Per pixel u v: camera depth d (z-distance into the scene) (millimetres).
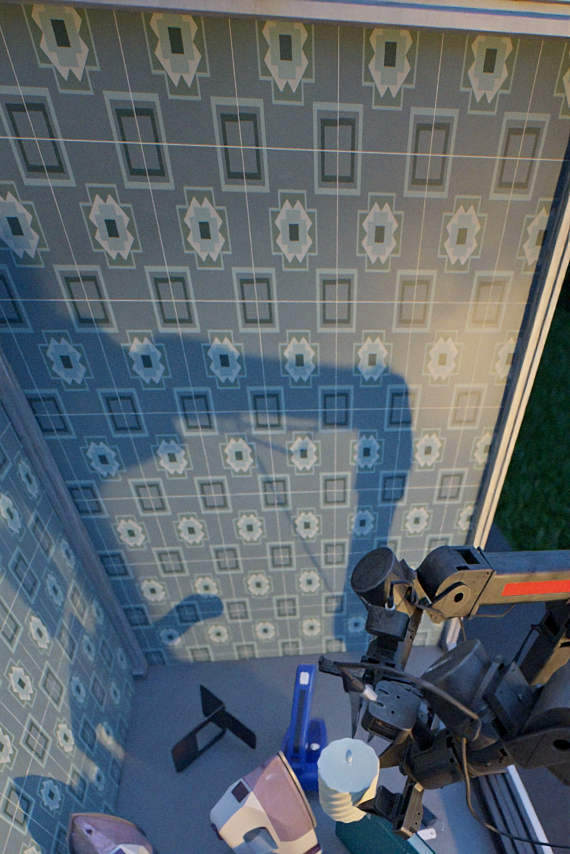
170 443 768
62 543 819
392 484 874
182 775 974
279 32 477
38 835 646
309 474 839
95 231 570
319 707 1097
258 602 1051
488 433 823
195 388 712
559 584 564
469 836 910
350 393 745
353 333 684
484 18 473
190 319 647
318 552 969
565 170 581
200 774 977
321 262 619
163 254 593
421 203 588
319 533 935
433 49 498
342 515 910
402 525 945
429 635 1209
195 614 1055
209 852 875
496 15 472
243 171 547
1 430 666
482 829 920
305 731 846
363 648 1215
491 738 355
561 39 493
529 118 544
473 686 334
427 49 497
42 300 612
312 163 550
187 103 504
